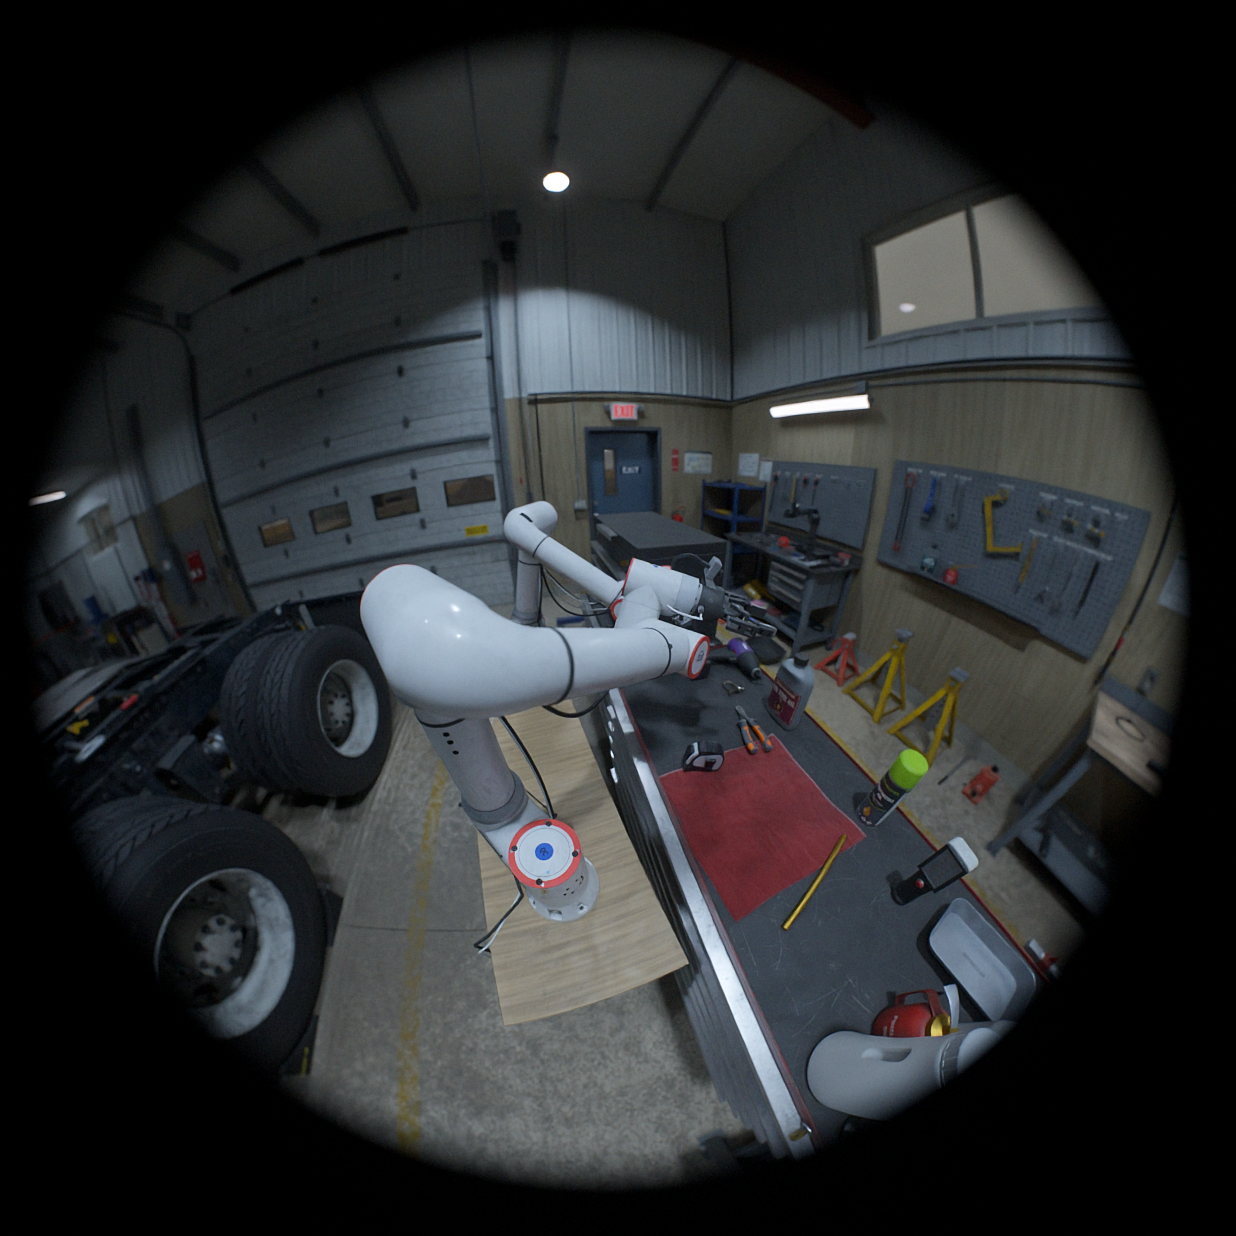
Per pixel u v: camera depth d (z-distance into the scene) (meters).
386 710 1.836
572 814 0.634
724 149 1.170
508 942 0.372
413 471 3.030
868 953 0.249
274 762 0.936
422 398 2.712
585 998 0.289
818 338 1.981
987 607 1.208
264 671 1.021
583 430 3.350
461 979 0.685
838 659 2.442
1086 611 0.581
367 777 1.426
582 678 0.283
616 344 2.959
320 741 1.126
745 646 1.045
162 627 2.402
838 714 1.901
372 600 0.269
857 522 2.180
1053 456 0.641
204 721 1.001
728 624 0.525
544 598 4.123
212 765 0.779
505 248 2.006
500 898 0.449
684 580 0.559
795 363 2.370
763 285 2.297
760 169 1.333
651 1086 0.359
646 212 2.174
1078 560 0.597
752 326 2.723
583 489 3.662
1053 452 0.635
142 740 0.483
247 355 1.742
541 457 3.384
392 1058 0.338
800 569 2.349
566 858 0.378
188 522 2.238
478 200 1.758
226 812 0.521
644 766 0.748
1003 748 1.041
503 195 1.796
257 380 1.936
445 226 1.853
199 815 0.417
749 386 3.123
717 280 2.735
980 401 0.957
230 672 0.972
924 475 1.490
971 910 0.209
